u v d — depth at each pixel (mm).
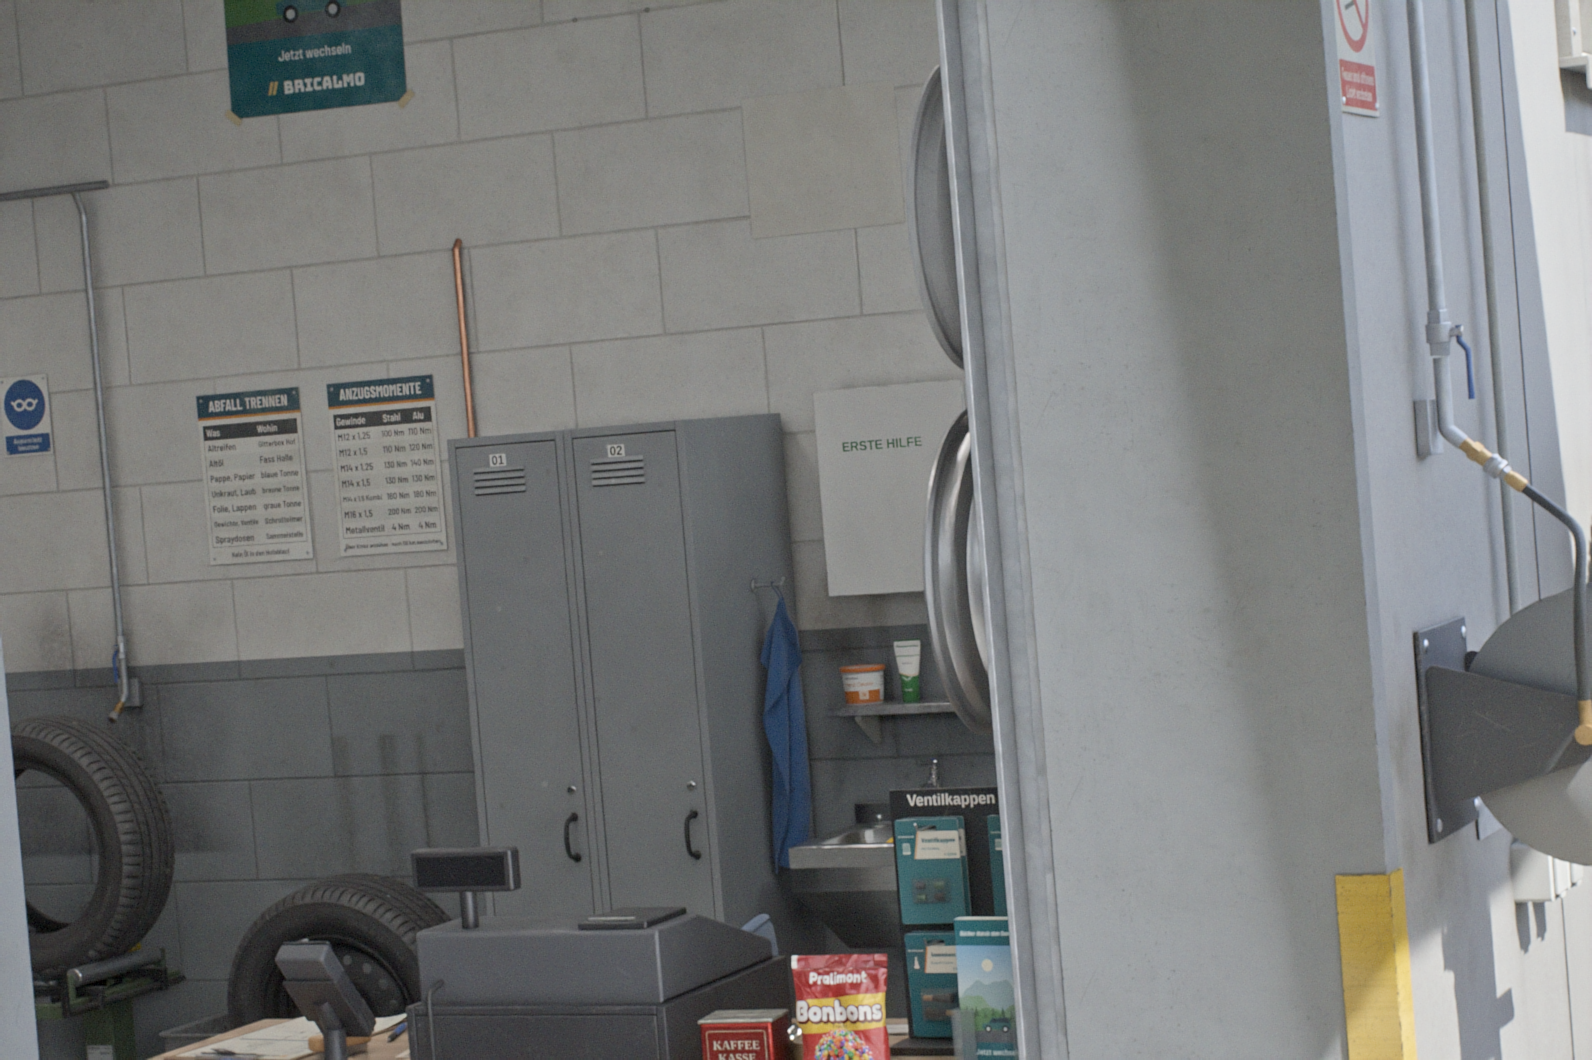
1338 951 4036
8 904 1722
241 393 8534
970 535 4381
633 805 7567
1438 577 4350
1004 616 4240
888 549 7676
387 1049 5013
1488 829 4484
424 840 8403
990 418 4237
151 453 8662
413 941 7972
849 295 7839
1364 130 4157
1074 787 4160
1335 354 3991
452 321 8276
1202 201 4045
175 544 8650
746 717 7653
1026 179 4135
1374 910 4011
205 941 8691
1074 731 4155
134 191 8632
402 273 8325
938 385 7600
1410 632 4210
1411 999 4054
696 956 4707
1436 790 4235
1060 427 4137
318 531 8472
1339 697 4015
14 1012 1722
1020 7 4123
